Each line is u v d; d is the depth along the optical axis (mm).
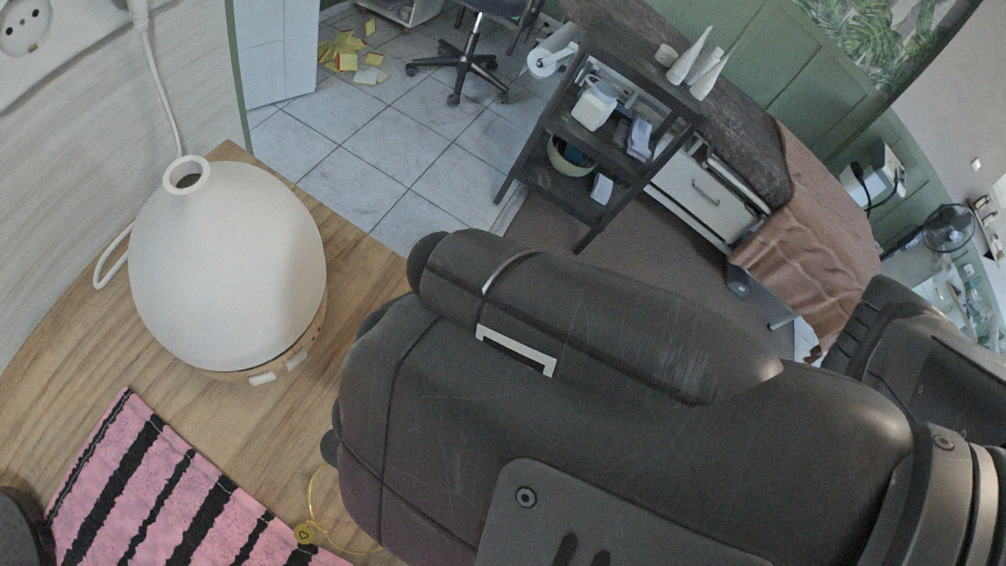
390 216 1343
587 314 54
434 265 68
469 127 1691
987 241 1288
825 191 1297
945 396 61
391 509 65
